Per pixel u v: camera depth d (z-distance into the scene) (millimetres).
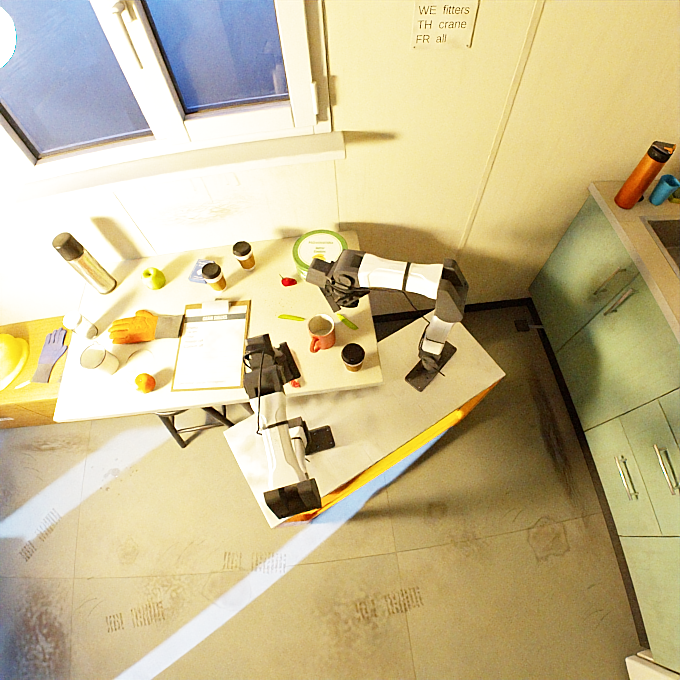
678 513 1034
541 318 1786
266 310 1199
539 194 1293
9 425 1677
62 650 1302
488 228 1435
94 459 1695
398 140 1040
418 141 1050
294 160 955
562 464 1638
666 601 1073
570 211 1391
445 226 1398
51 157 924
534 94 941
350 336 1147
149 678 1270
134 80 776
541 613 1361
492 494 1591
